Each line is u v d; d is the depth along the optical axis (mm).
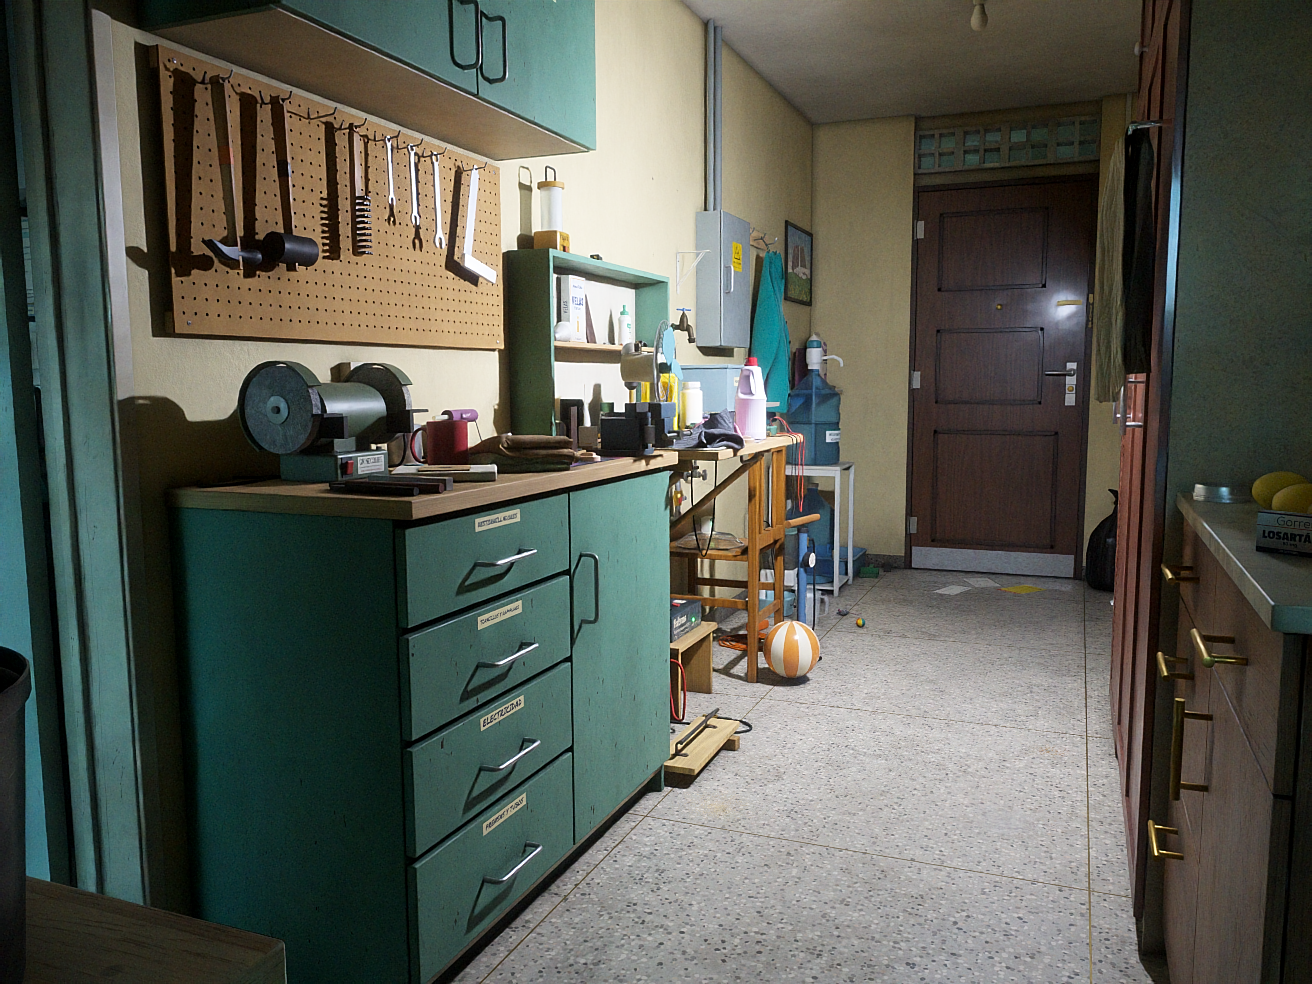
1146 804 1879
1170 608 1825
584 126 2477
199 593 1727
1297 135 1677
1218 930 1205
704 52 4046
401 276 2271
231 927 377
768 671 3744
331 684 1641
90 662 1700
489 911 1837
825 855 2297
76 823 1757
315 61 1817
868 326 5675
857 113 5431
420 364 2387
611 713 2296
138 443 1678
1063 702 3370
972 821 2469
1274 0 1669
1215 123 1718
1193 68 1722
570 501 2068
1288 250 1699
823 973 1841
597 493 2184
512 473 1981
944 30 4141
